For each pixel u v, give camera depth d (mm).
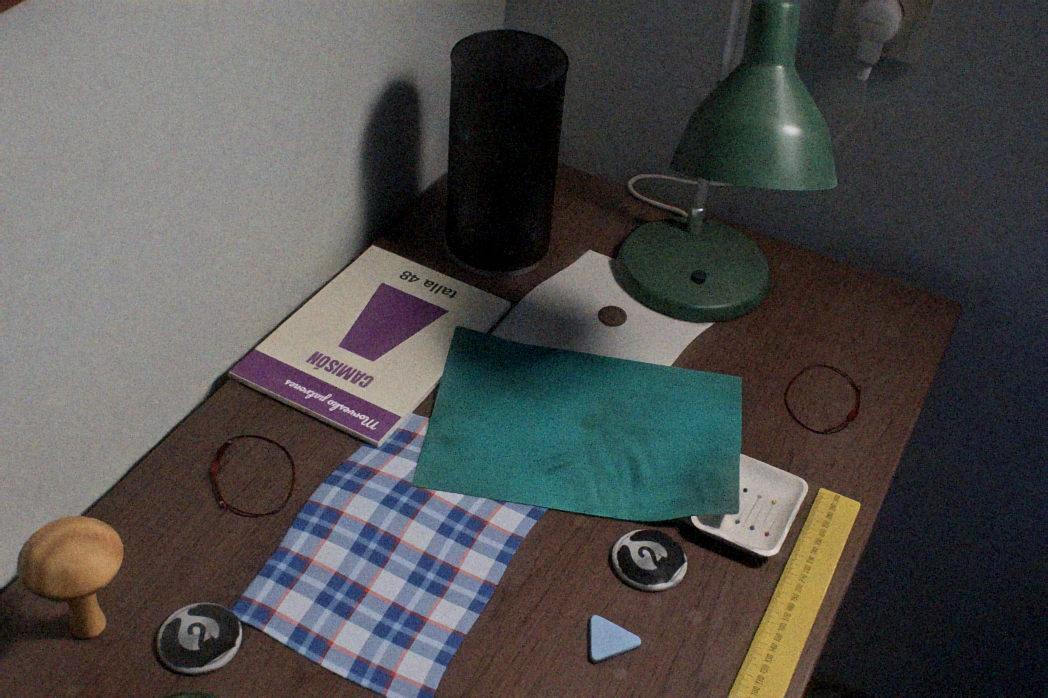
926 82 1170
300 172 1082
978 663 1569
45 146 794
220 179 978
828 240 1317
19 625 871
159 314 970
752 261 1207
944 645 1578
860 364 1137
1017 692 1567
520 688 863
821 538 978
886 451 1058
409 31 1165
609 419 1059
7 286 808
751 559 962
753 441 1055
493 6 1308
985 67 1137
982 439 1372
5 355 830
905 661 1627
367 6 1083
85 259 868
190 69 897
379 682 858
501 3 1323
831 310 1191
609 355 1120
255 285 1082
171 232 946
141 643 868
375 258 1187
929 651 1596
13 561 917
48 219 820
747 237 1239
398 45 1156
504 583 928
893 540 1516
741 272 1191
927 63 1159
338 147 1125
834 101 1223
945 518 1460
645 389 1089
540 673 873
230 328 1070
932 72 1162
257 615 891
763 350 1141
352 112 1125
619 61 1308
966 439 1382
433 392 1070
